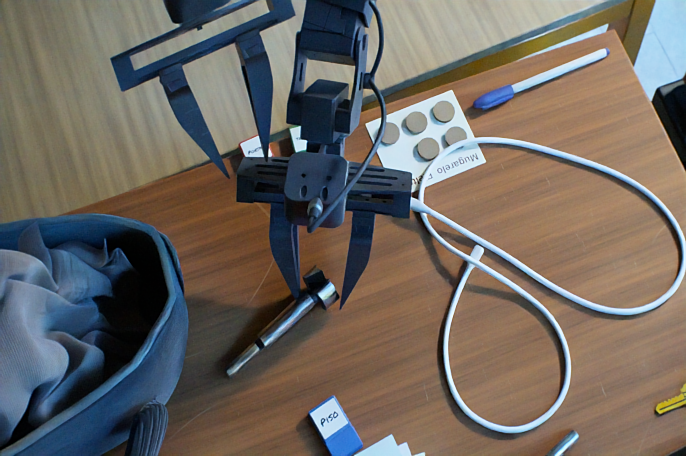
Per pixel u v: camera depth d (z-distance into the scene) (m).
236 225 1.000
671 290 0.965
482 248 0.982
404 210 0.898
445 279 0.976
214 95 1.179
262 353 0.947
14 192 1.129
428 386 0.934
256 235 0.996
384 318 0.960
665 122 1.223
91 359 0.846
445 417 0.922
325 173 0.815
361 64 0.866
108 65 1.197
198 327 0.957
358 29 0.856
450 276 0.977
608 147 1.034
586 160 1.023
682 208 1.006
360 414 0.923
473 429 0.917
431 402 0.927
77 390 0.851
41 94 1.181
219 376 0.938
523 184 1.017
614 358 0.943
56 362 0.810
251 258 0.986
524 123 1.046
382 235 0.995
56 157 1.147
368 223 0.903
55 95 1.181
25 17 1.226
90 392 0.854
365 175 0.912
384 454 0.906
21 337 0.795
